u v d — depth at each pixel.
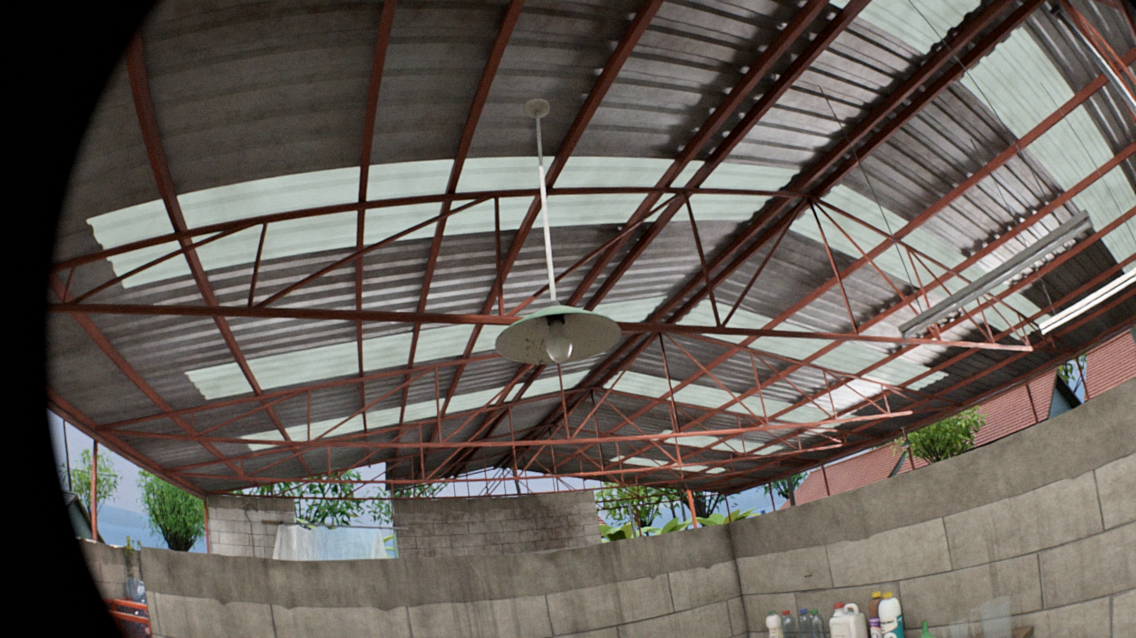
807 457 12.834
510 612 2.057
